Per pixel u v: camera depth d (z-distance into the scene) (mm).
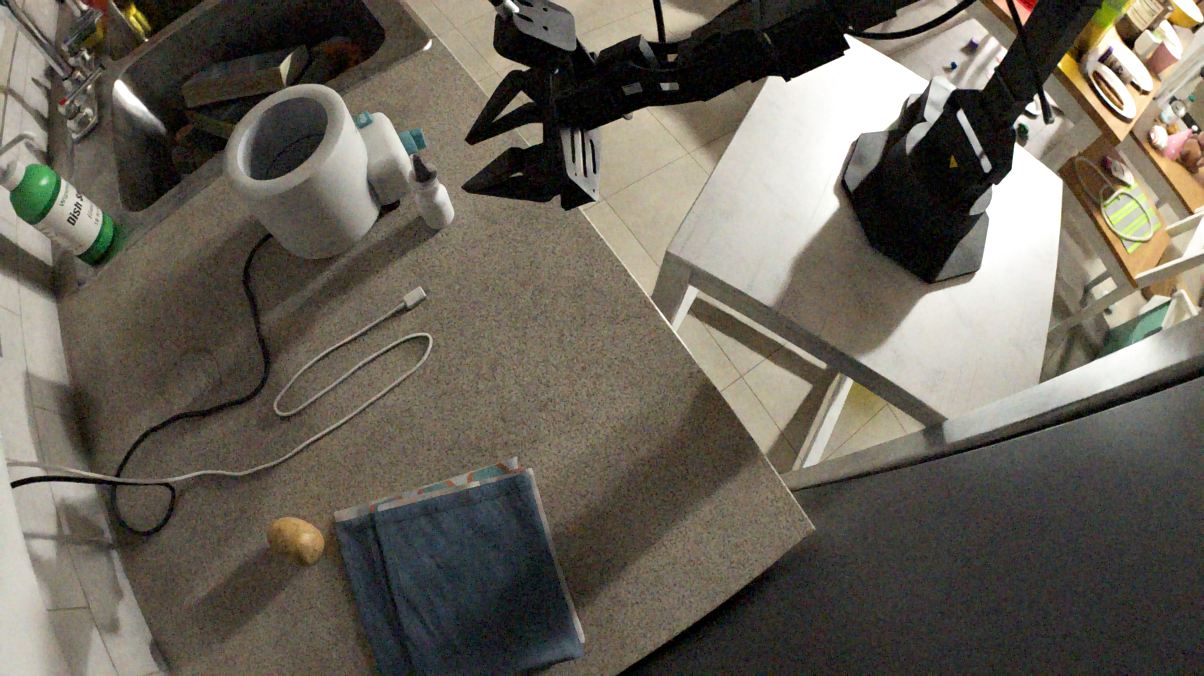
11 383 385
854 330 553
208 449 477
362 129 501
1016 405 362
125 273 535
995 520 245
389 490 472
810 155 616
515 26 308
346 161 444
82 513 416
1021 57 349
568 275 531
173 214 557
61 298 526
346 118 431
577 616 440
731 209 592
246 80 659
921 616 222
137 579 433
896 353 546
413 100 596
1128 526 142
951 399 531
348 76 608
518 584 442
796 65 313
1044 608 150
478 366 505
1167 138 1167
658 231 1567
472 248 539
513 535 454
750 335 1481
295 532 417
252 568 445
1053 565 168
